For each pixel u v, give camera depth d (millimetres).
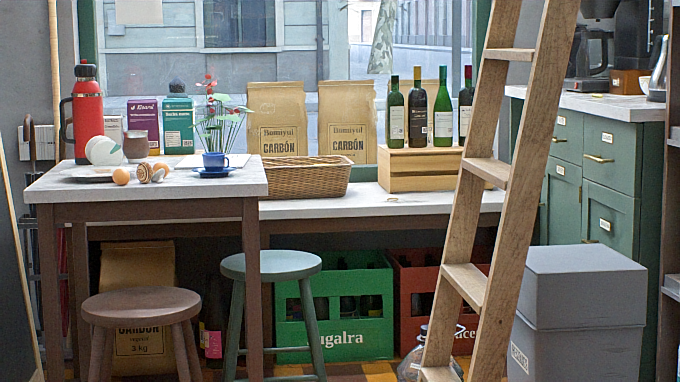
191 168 2830
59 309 2588
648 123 2524
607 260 2330
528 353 2315
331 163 3665
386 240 3735
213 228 3238
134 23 3650
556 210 3190
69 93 3522
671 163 2473
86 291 3106
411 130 3602
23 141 3489
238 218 3234
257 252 2606
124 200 2524
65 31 3487
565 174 3070
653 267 2586
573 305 2237
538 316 2232
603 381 2280
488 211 3325
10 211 2771
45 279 2556
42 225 2533
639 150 2534
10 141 3525
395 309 3480
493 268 2003
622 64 3243
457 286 2226
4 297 2601
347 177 3446
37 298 3501
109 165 2790
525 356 2340
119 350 3263
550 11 1931
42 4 3464
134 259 3281
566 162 3058
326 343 3376
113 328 2590
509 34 2335
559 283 2225
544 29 1936
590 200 2883
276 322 3349
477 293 2131
